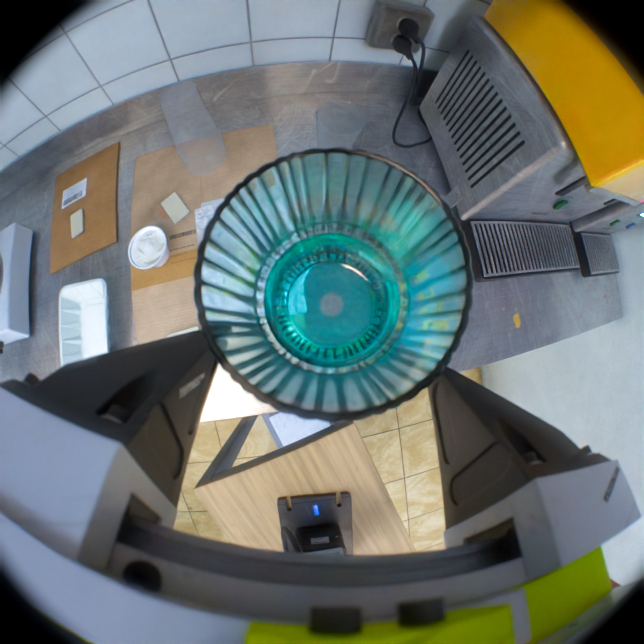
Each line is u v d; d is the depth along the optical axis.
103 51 0.212
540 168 0.267
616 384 0.597
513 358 1.161
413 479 1.377
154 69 0.305
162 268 0.427
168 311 0.425
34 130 0.275
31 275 0.392
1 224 0.376
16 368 0.377
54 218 0.399
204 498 0.410
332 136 0.476
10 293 0.325
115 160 0.420
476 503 0.057
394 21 0.270
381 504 0.443
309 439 0.460
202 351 0.075
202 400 0.079
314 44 0.345
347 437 0.443
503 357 0.493
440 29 0.301
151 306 0.422
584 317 0.530
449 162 0.452
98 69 0.242
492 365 1.335
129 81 0.305
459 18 0.265
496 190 0.357
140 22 0.195
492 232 0.465
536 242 0.476
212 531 1.243
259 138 0.455
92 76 0.249
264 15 0.261
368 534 0.438
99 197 0.414
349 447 0.442
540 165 0.261
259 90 0.440
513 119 0.267
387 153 0.486
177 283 0.429
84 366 0.051
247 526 0.416
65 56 0.175
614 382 0.606
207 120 0.450
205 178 0.441
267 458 0.445
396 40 0.304
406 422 1.386
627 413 0.543
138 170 0.426
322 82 0.447
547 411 0.946
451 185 0.470
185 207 0.426
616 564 0.414
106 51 0.216
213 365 0.088
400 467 1.372
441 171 0.498
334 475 0.437
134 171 0.425
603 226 0.459
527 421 0.067
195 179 0.439
